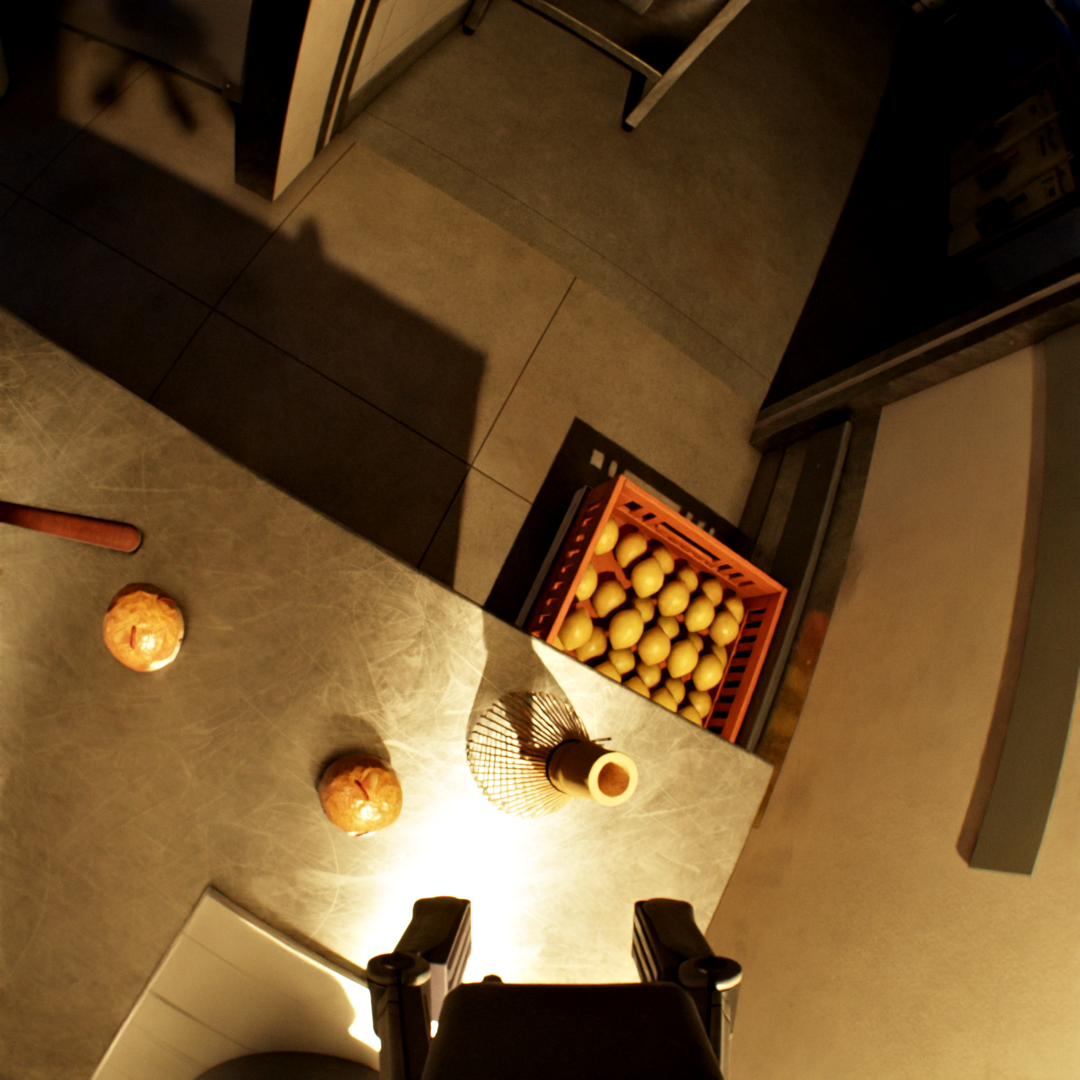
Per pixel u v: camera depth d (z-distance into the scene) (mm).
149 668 311
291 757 353
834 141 2116
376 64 1269
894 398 1276
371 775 337
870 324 1960
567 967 389
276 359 1268
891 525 1136
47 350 327
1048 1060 403
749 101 1964
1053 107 1712
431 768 381
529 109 1600
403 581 393
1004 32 2373
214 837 328
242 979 303
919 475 1124
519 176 1548
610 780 320
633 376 1569
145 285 1179
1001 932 567
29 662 302
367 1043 320
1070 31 2119
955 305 2222
